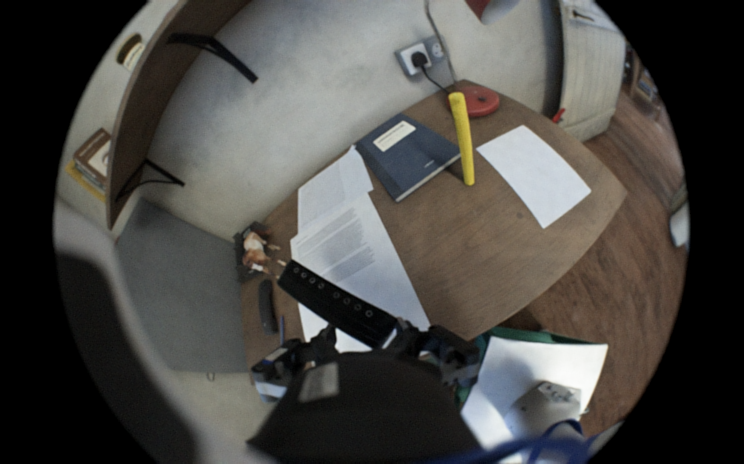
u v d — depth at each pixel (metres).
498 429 0.193
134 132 0.143
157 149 0.301
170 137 0.310
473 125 0.392
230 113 0.378
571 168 0.224
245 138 0.461
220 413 0.421
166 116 0.255
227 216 0.652
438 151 0.392
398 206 0.408
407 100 0.548
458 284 0.282
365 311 0.157
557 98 0.616
